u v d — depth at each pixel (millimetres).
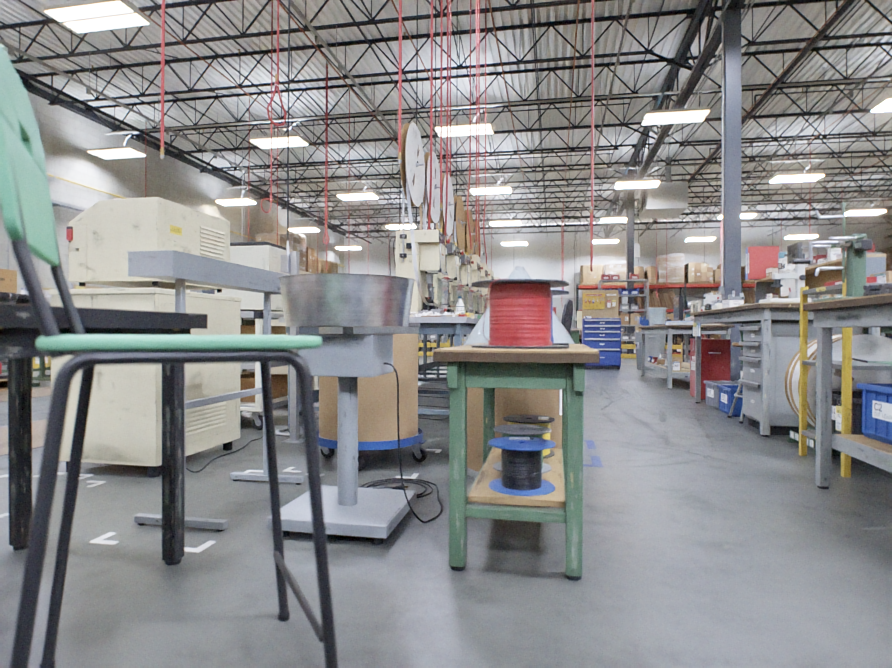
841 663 1145
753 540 1831
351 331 1977
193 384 2820
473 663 1148
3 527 1920
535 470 1680
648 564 1642
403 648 1202
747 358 3949
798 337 3687
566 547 1537
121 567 1604
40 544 761
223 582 1514
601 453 3150
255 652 1183
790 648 1201
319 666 1135
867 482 2540
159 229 2617
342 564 1637
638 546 1781
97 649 1188
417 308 4177
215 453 3113
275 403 4026
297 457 3025
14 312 1084
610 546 1781
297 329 3457
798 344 3687
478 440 2590
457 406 1591
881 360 3085
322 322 1784
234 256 4047
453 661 1155
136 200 2624
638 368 10277
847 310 2204
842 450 2327
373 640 1233
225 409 3098
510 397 2499
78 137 13582
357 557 1688
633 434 3738
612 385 7178
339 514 1867
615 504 2216
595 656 1174
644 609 1374
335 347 1872
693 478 2612
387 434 2756
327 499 2033
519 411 2491
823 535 1874
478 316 4323
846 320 2211
